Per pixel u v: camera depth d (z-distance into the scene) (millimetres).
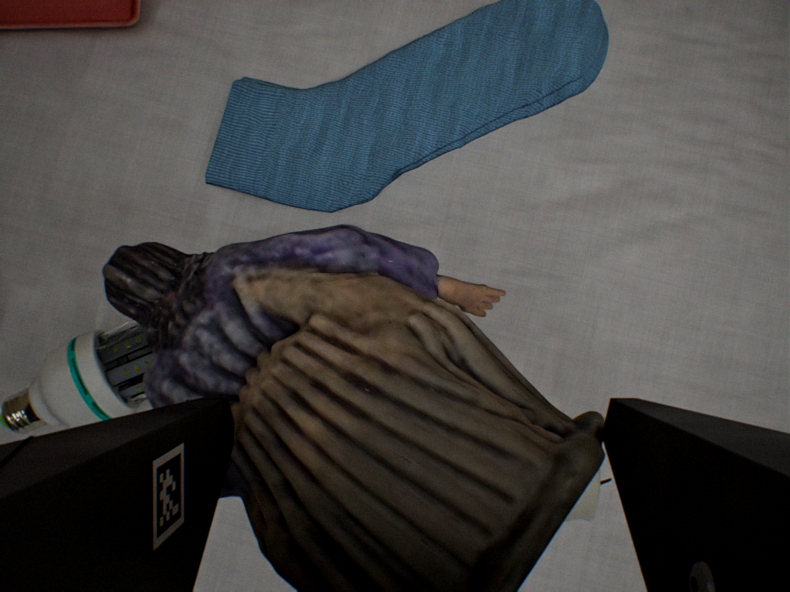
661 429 108
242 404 143
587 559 431
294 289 148
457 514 125
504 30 464
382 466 129
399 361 132
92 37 501
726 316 445
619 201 459
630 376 444
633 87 469
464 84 461
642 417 117
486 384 138
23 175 490
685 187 457
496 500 123
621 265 454
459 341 140
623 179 461
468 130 459
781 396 436
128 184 484
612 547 431
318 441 131
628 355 446
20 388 470
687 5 474
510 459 124
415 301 144
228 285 155
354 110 464
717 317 445
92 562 81
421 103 461
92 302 475
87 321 473
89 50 500
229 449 140
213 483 129
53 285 478
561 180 464
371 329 138
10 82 501
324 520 128
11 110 498
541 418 135
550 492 121
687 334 445
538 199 463
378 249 156
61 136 492
